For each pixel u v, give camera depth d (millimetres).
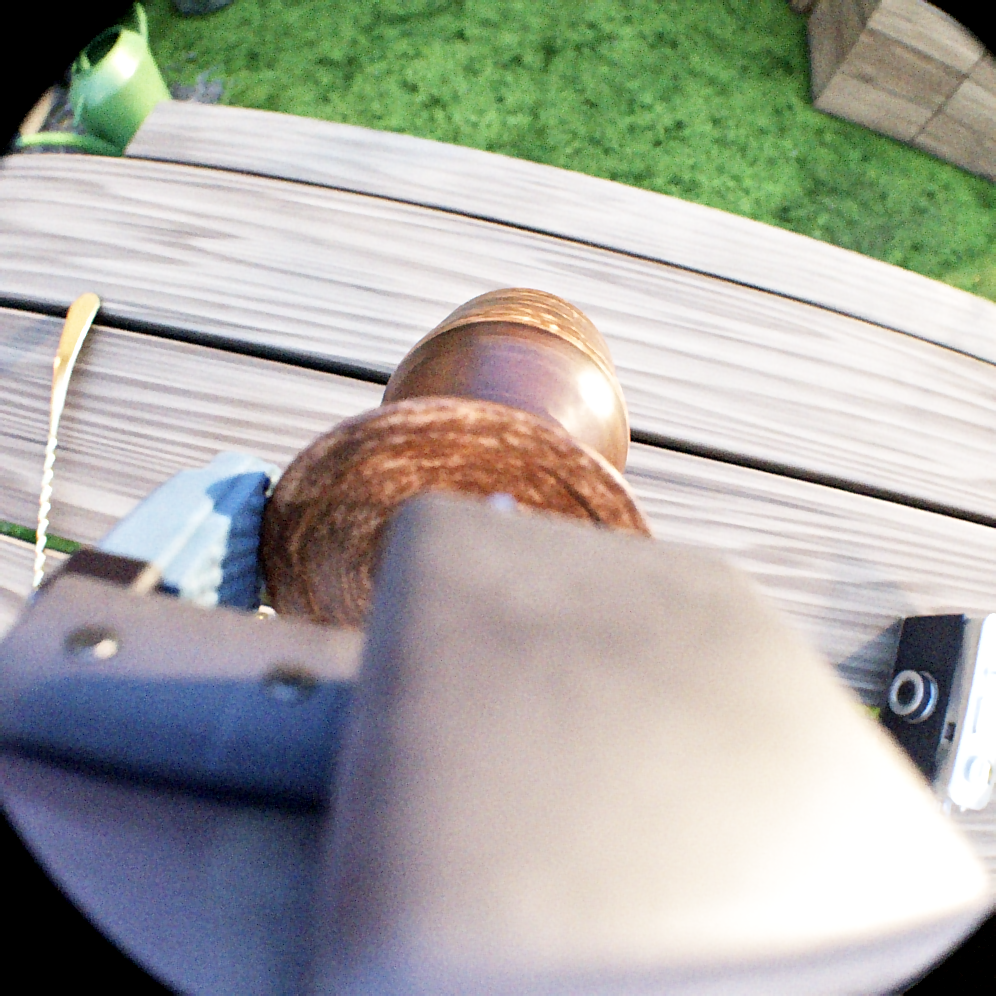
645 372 364
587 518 96
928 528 362
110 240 345
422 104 1340
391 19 1418
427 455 92
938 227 1455
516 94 1384
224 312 341
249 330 340
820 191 1424
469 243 374
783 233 792
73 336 316
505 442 87
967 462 379
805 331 389
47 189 350
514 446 88
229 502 83
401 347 349
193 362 331
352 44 1376
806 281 774
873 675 331
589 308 372
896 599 345
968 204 1506
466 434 87
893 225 1429
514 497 95
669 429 356
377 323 351
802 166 1422
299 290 351
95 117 1040
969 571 357
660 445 373
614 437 152
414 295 359
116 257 342
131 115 1107
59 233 342
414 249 368
